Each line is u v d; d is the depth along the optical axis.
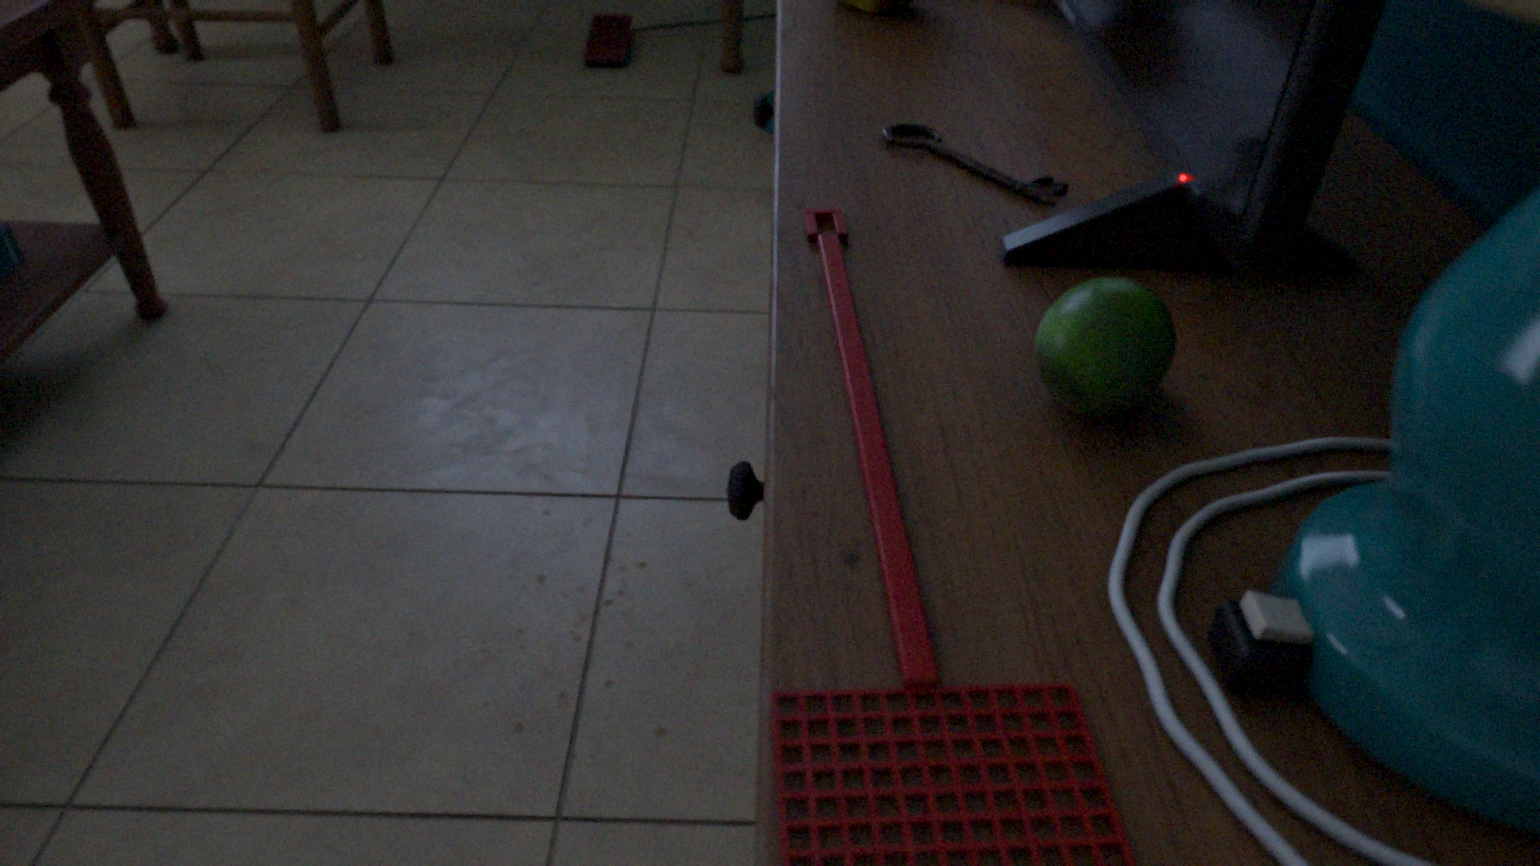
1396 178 0.678
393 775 0.903
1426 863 0.297
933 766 0.319
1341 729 0.329
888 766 0.318
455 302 1.507
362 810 0.876
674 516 1.170
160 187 1.758
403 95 2.112
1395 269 0.582
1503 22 0.646
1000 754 0.326
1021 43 0.866
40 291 1.249
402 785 0.896
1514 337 0.265
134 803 0.875
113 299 1.482
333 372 1.362
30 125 1.938
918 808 0.311
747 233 1.699
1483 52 0.663
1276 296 0.554
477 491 1.192
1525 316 0.263
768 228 1.715
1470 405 0.273
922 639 0.354
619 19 2.338
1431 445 0.289
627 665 1.004
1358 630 0.326
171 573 1.078
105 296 1.488
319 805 0.879
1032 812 0.308
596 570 1.101
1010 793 0.314
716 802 0.893
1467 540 0.289
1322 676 0.333
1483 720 0.300
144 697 0.958
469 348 1.416
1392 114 0.758
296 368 1.366
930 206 0.624
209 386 1.330
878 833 0.301
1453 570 0.300
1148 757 0.327
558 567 1.103
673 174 1.864
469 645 1.017
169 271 1.547
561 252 1.630
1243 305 0.546
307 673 0.985
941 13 0.923
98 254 1.322
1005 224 0.609
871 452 0.431
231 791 0.886
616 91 2.167
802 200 0.625
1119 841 0.301
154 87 2.102
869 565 0.389
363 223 1.683
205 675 0.979
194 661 0.991
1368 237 0.611
